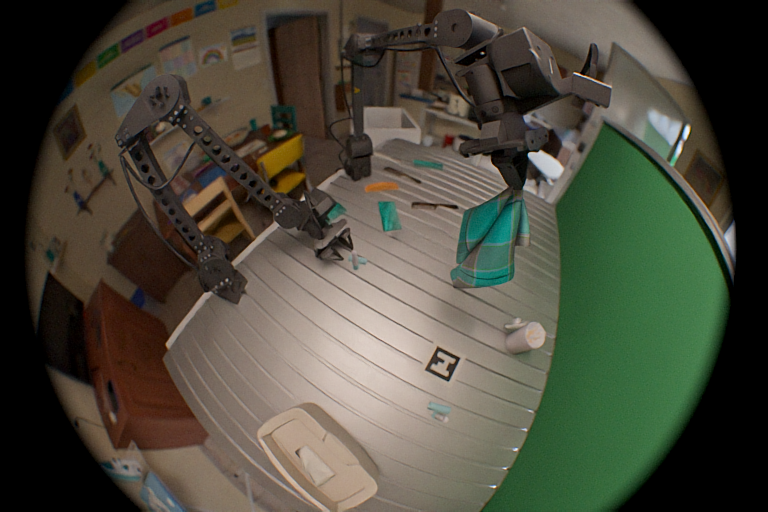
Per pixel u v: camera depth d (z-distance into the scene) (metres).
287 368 0.405
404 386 0.396
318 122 2.733
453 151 1.817
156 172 0.190
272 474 0.225
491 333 0.468
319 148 2.782
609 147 0.362
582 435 0.134
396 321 0.492
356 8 1.464
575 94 0.092
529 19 0.895
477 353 0.438
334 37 1.650
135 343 0.544
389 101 3.534
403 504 0.200
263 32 0.985
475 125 1.409
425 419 0.354
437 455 0.287
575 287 0.451
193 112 0.184
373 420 0.346
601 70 0.948
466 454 0.280
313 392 0.377
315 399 0.367
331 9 1.267
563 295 0.503
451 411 0.354
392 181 0.833
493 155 0.204
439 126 1.919
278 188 1.455
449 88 3.215
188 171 1.204
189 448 0.460
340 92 2.286
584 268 0.435
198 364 0.363
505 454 0.260
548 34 1.032
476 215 0.300
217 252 0.389
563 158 1.860
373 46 0.323
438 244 0.651
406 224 0.687
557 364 0.364
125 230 0.746
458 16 0.119
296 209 0.457
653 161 0.144
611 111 0.513
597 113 0.605
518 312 0.500
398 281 0.560
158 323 0.987
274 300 0.508
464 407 0.357
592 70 0.061
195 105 0.984
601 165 0.423
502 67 0.125
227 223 1.242
